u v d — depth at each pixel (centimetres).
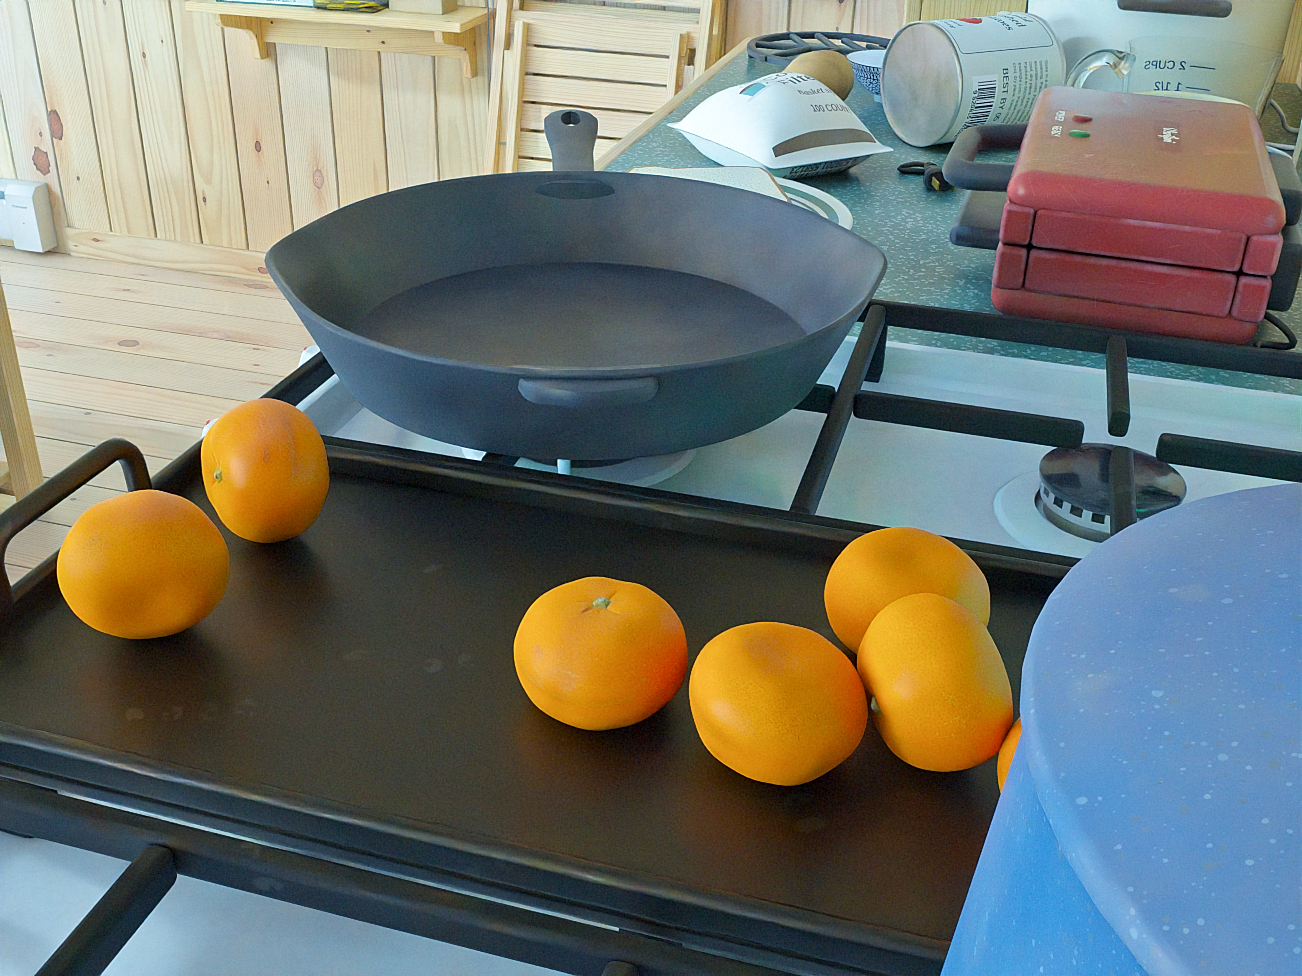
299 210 327.2
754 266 72.1
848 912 35.2
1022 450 68.3
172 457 255.2
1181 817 10.2
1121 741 11.0
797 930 33.7
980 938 12.9
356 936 39.6
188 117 323.9
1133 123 85.2
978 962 12.9
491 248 74.4
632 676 39.6
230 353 298.6
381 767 39.7
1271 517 13.8
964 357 74.4
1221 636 11.8
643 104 274.7
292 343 304.3
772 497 63.4
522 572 49.2
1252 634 11.7
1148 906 9.8
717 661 38.6
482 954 39.1
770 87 104.3
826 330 55.9
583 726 40.5
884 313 72.2
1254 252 72.1
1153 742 10.9
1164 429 70.9
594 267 74.9
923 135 114.3
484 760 40.1
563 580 48.8
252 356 297.4
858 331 78.3
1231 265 72.8
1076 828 10.5
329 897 35.3
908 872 36.5
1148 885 9.9
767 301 71.0
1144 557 13.5
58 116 334.0
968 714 37.0
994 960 12.4
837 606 43.5
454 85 301.3
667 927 34.9
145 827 36.7
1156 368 74.7
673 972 33.0
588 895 35.2
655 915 34.8
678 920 34.7
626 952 33.4
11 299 323.6
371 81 306.4
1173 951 9.4
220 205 332.8
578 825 37.8
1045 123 84.5
